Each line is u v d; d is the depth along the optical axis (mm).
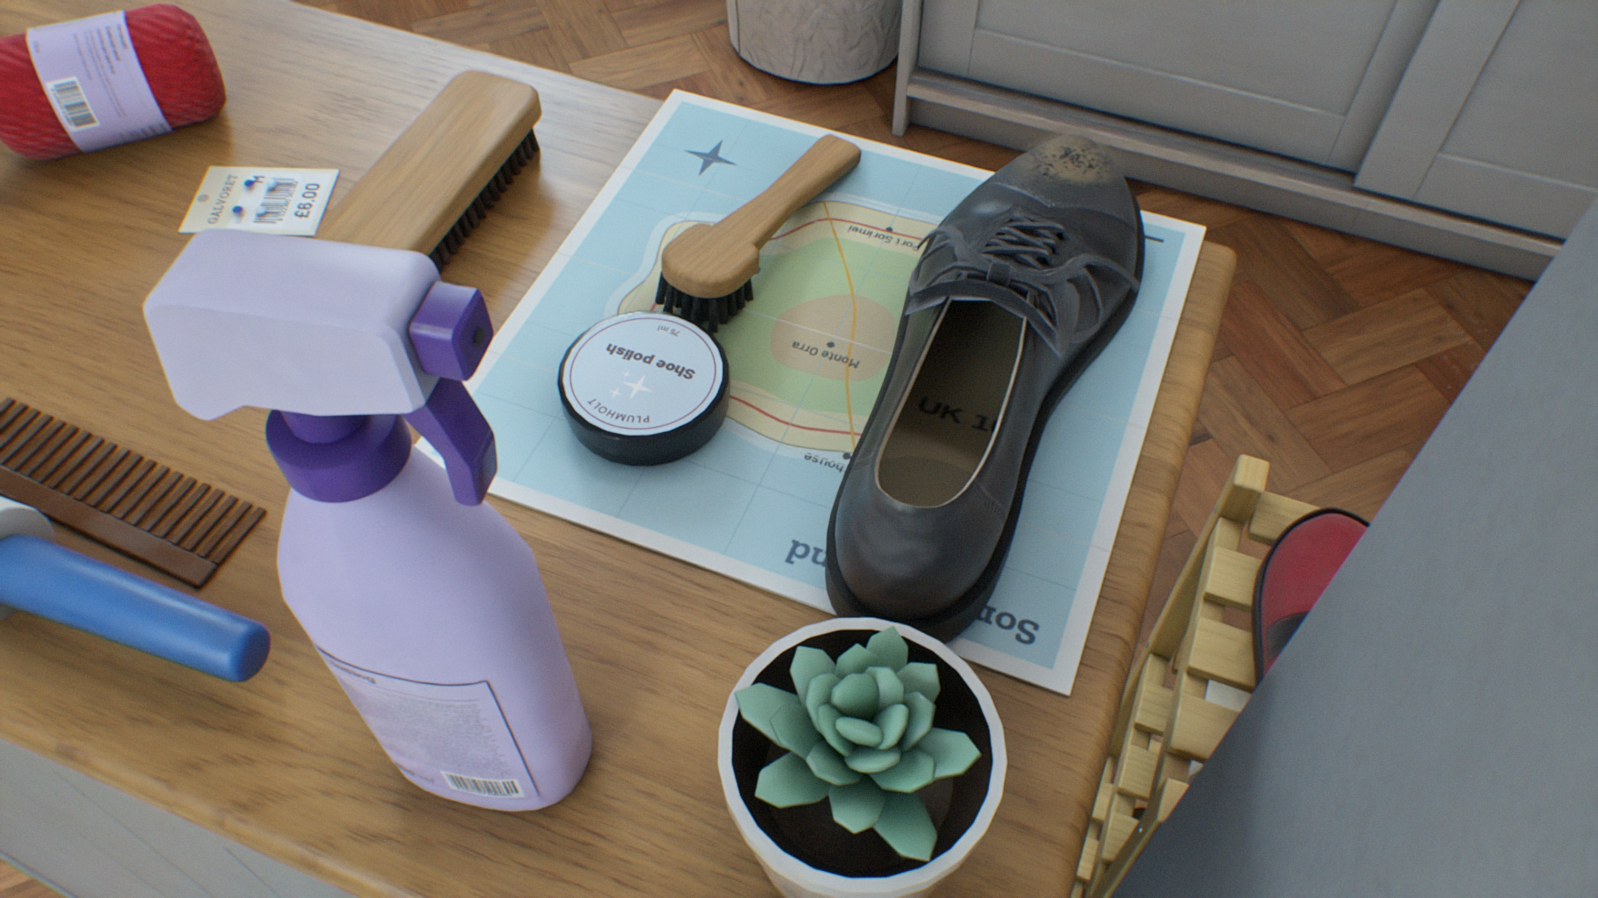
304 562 320
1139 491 523
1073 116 1890
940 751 364
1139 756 1025
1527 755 258
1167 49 1783
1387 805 335
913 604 439
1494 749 276
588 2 2238
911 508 409
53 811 657
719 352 538
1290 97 1767
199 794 443
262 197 628
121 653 476
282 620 485
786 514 513
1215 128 1843
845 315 580
